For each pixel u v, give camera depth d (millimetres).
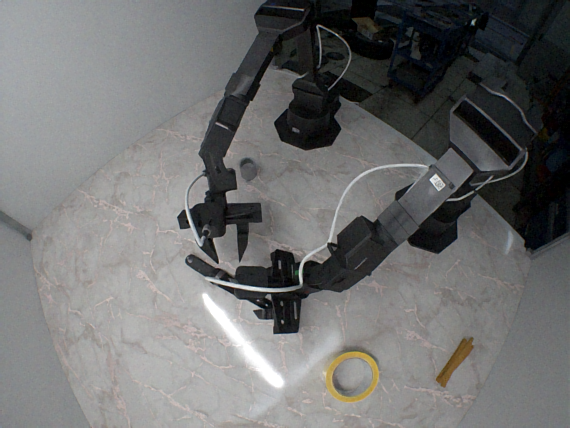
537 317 331
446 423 317
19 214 507
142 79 614
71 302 468
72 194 646
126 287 499
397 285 494
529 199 1265
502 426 214
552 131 1599
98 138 626
